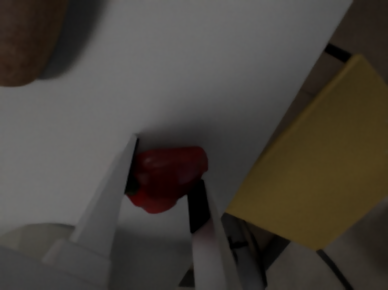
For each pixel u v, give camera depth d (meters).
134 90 0.137
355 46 0.954
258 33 0.134
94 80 0.130
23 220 0.167
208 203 0.145
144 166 0.140
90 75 0.129
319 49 0.144
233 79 0.144
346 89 0.486
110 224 0.086
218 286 0.104
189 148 0.151
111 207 0.092
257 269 1.011
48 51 0.102
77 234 0.080
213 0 0.122
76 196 0.165
